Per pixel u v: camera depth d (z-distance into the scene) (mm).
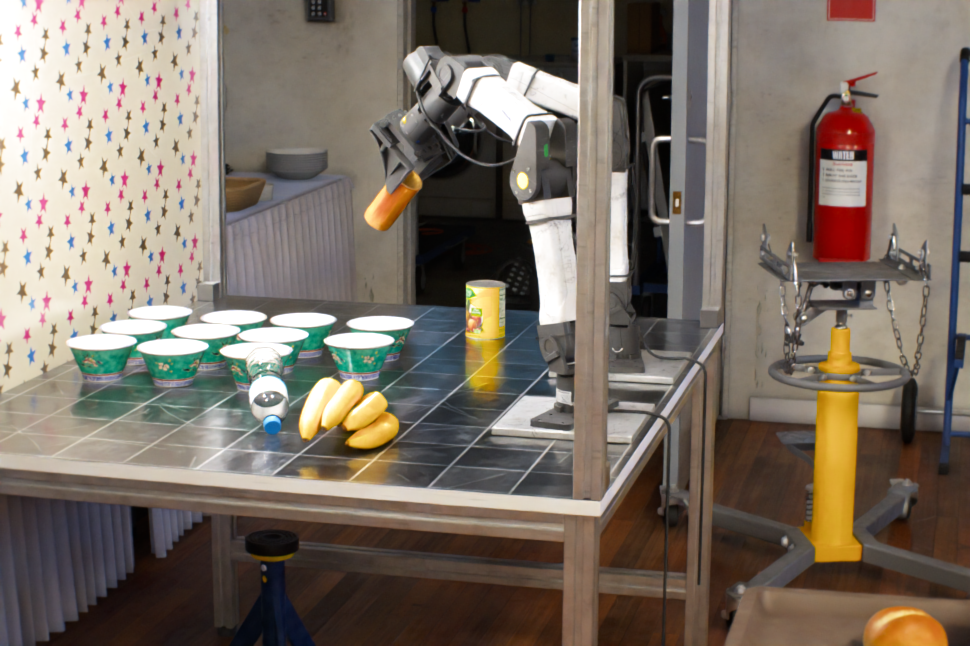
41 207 3465
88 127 3634
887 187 6111
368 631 4411
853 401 4688
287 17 6463
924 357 6182
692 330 3925
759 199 6213
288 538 4068
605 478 2776
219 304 4162
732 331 6311
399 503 2832
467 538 5098
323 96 6484
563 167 3163
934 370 6182
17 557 4202
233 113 6568
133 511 5053
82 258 3642
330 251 6256
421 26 11141
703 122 5547
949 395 5880
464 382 3464
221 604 4358
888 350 6205
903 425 5975
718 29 3883
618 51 10907
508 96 3190
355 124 6477
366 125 6468
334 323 3970
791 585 4735
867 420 6248
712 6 3869
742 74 6152
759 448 5998
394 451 3005
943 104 6023
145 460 2939
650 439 3157
